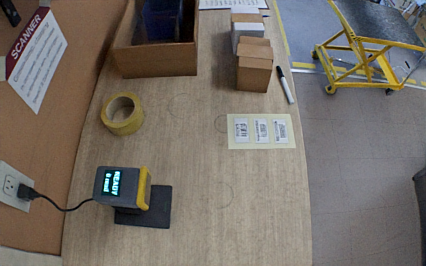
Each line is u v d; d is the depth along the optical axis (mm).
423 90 1845
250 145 630
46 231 475
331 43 2069
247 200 570
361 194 1442
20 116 404
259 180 590
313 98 1783
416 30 1957
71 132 616
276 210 556
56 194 535
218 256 513
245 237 531
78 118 653
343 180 1493
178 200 573
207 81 724
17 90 386
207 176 598
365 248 1277
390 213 1363
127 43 742
